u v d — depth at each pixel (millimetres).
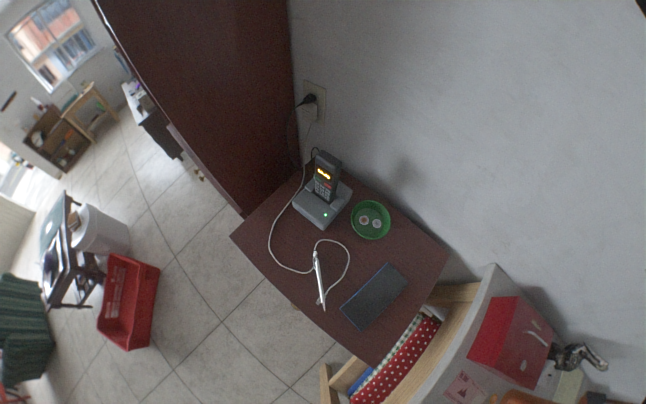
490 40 112
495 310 260
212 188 1303
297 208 439
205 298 994
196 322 928
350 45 247
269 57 298
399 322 356
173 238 1140
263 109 389
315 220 415
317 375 835
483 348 225
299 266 409
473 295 362
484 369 229
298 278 398
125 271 986
